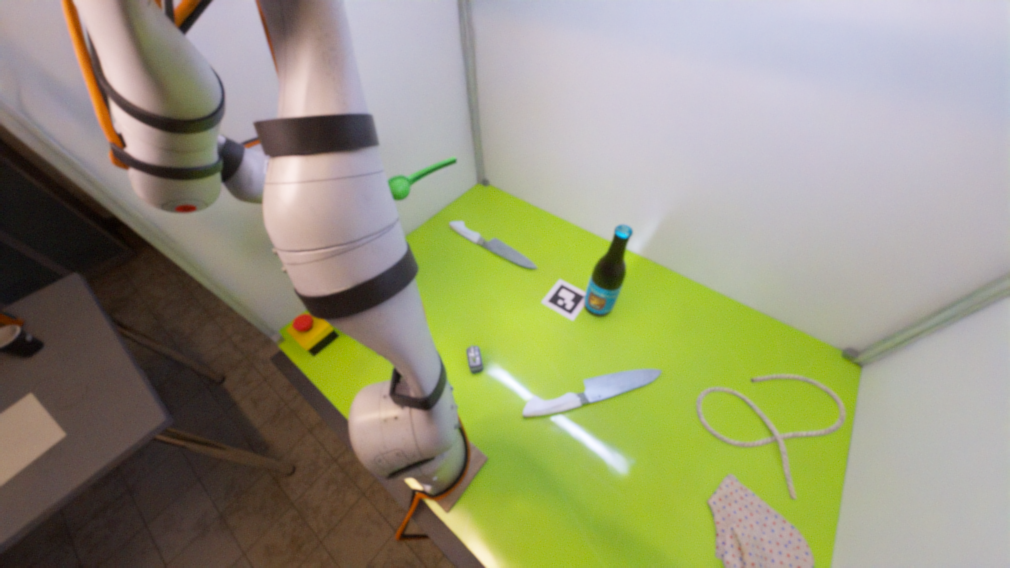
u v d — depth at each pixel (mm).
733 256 746
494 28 751
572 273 880
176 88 241
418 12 688
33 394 862
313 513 1309
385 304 258
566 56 691
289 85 210
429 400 312
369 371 724
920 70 425
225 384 1641
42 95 387
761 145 581
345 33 203
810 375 697
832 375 696
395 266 254
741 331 764
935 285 556
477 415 662
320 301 239
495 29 751
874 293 620
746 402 663
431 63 769
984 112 416
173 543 1261
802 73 493
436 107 841
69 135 416
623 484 585
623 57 627
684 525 548
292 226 213
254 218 631
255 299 710
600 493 578
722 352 733
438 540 545
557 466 604
